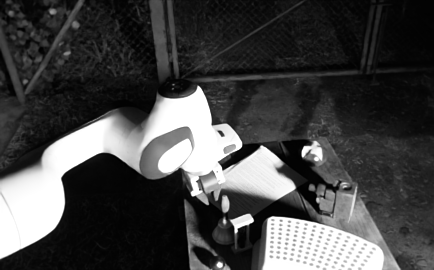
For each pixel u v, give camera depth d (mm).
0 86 3657
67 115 3419
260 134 3157
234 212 1405
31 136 3134
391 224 2432
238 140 871
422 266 2202
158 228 2455
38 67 3617
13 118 3408
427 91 3579
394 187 2672
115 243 2376
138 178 2804
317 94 3588
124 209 2583
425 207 2530
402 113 3326
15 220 577
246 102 3517
